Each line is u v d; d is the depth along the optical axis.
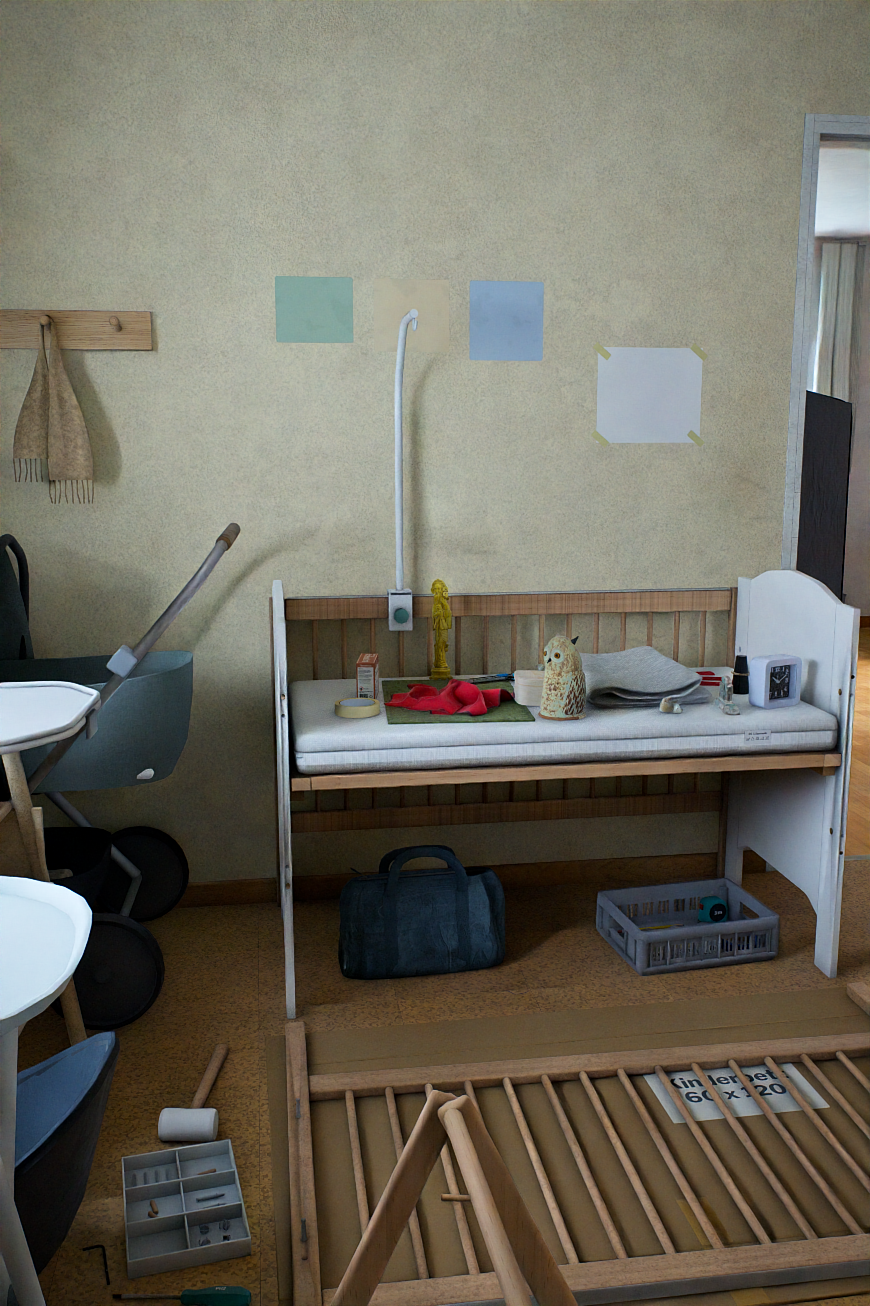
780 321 2.991
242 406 2.825
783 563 3.105
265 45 2.688
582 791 3.141
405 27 2.727
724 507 3.058
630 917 2.866
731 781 3.127
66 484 2.795
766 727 2.487
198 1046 2.323
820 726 2.506
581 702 2.470
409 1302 1.588
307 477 2.879
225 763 2.978
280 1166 1.926
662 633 3.095
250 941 2.812
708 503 3.049
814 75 2.891
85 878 2.479
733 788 3.115
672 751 2.463
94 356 2.753
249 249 2.763
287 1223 1.785
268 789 3.007
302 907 3.018
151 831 2.886
